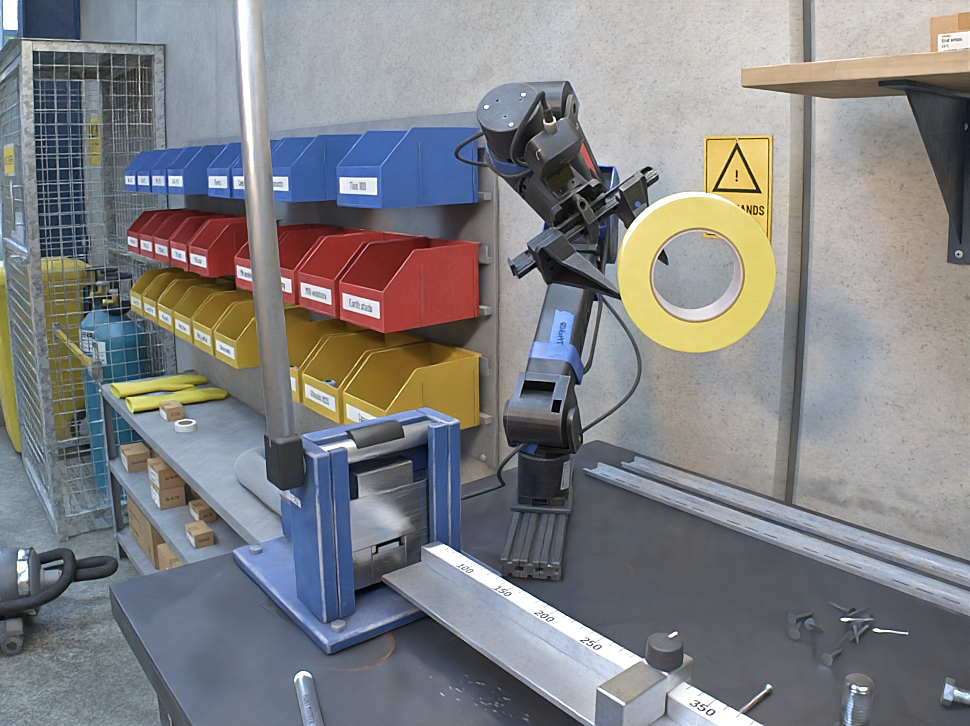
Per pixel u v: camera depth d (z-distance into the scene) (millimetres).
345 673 609
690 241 1023
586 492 971
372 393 1397
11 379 3353
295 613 679
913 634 619
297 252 1636
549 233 718
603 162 1137
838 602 681
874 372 826
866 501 838
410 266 1259
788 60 887
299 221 1908
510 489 989
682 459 1052
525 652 563
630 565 780
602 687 471
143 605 703
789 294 913
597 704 471
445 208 1434
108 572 2120
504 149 747
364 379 1385
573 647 552
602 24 1116
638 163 1085
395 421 725
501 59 1298
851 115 830
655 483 971
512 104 737
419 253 1268
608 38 1110
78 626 2097
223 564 790
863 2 805
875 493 829
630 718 458
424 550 704
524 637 583
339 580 665
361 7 1637
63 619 2128
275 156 1589
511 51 1277
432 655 635
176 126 2657
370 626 658
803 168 897
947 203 705
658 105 1049
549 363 890
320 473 646
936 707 524
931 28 624
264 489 1559
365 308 1278
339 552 663
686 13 998
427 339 1494
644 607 699
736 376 976
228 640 652
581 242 1004
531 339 1288
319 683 595
